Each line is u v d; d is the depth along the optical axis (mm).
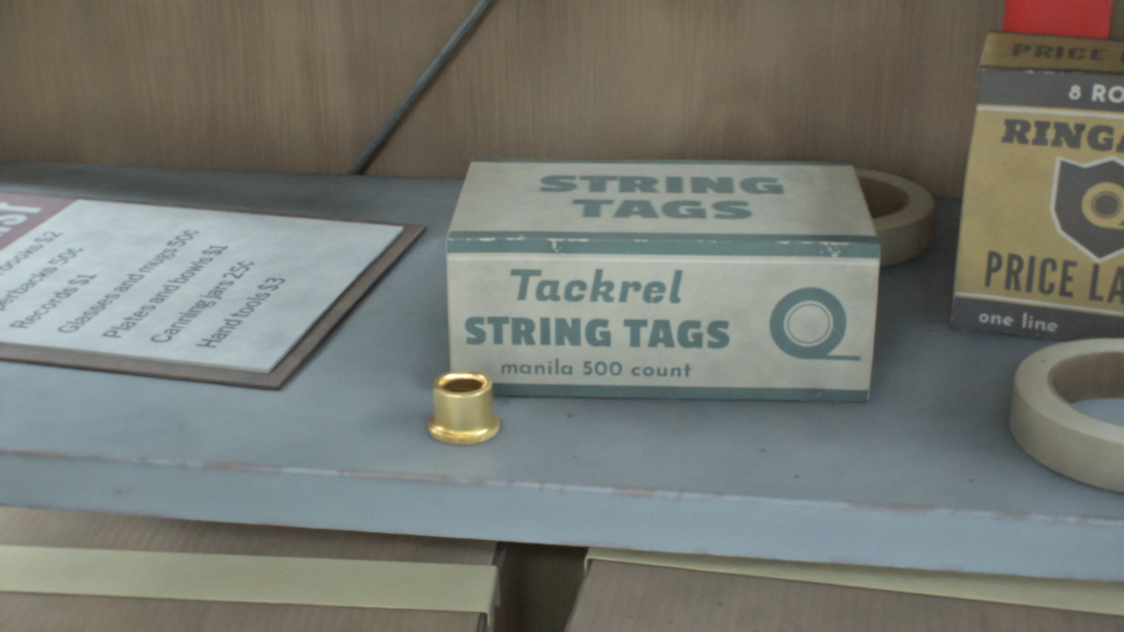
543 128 1070
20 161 1132
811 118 1043
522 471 718
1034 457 723
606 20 1036
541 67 1054
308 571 995
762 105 1044
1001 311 840
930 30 1011
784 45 1027
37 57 1099
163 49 1085
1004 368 809
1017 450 732
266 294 887
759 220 771
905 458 726
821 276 752
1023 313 836
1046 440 714
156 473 732
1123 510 684
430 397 784
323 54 1071
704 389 777
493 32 1049
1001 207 819
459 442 739
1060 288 824
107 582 986
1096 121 787
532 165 847
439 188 1057
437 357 825
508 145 1078
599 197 802
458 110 1073
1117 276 812
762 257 750
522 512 714
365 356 826
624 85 1051
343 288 894
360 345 838
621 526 710
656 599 896
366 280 909
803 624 874
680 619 879
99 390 793
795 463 723
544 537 717
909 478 710
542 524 715
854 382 771
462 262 757
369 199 1039
